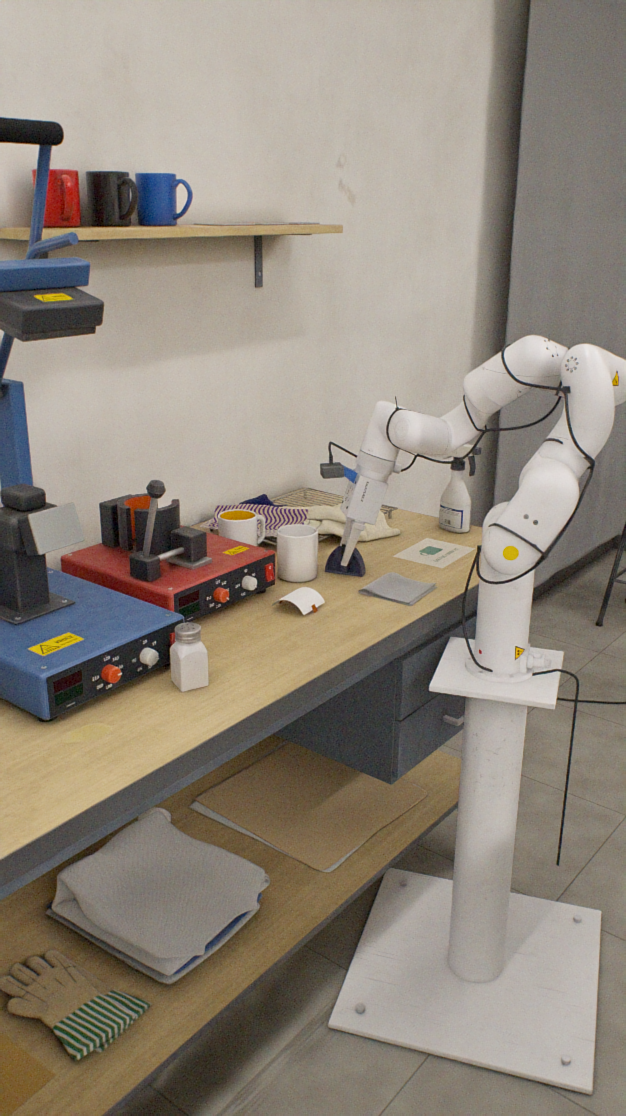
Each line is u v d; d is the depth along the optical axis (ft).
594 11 9.931
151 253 6.479
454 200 9.251
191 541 5.664
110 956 5.815
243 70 6.768
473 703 5.820
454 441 6.077
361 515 6.189
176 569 5.699
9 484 5.491
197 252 6.803
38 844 3.724
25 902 6.260
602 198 11.073
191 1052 5.954
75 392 6.238
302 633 5.502
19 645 4.682
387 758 6.176
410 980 6.463
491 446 10.971
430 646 6.123
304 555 6.175
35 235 4.661
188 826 7.036
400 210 8.598
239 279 7.191
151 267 6.506
